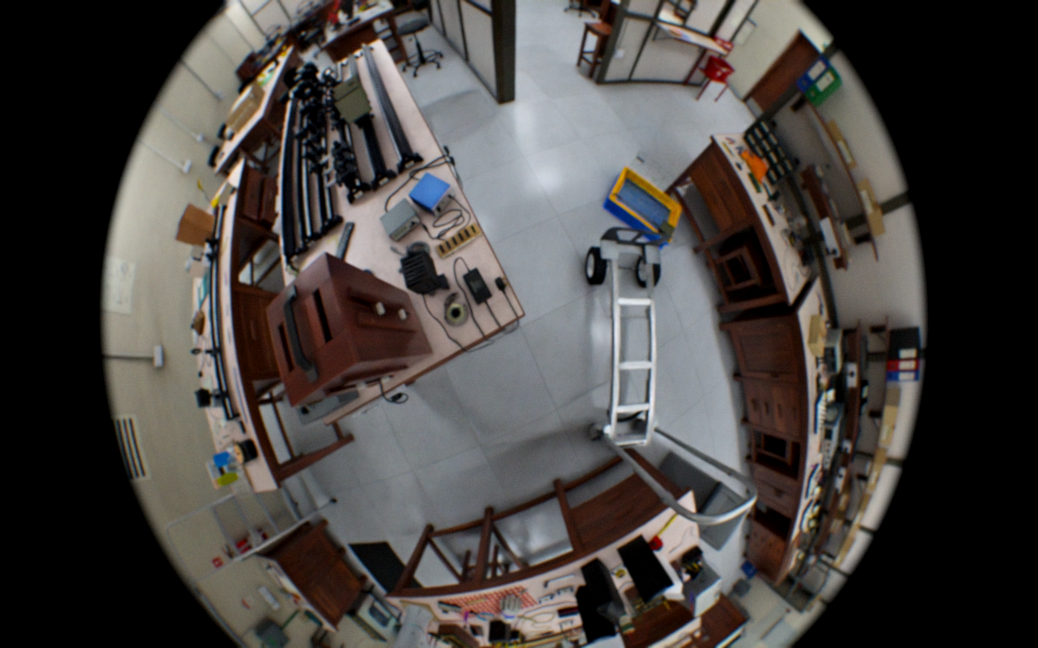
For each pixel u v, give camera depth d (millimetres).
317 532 1277
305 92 784
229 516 629
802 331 803
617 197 1593
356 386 471
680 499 784
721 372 1622
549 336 1649
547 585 739
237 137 933
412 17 2141
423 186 753
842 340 638
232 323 773
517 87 1867
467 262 791
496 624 681
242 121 881
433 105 1846
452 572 1329
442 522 1514
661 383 1618
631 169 1622
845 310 622
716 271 1552
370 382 541
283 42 1322
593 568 710
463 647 586
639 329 1654
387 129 805
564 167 1769
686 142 1833
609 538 829
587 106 1847
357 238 801
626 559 685
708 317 1664
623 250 1462
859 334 450
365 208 813
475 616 714
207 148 902
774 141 746
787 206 959
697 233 1601
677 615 797
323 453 1185
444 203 786
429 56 1834
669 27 976
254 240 1196
